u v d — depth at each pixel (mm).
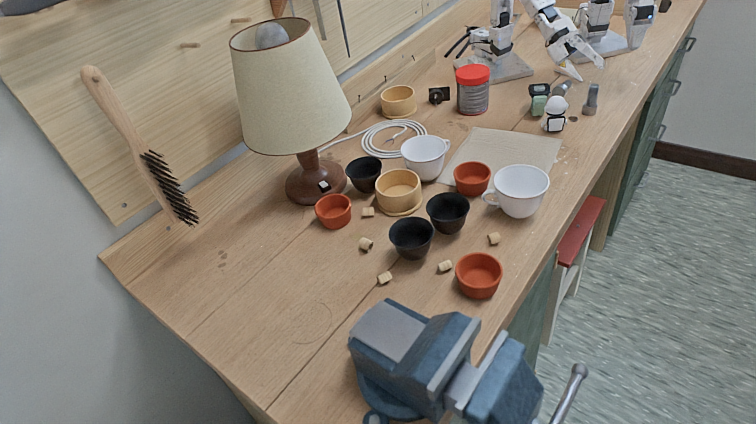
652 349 1425
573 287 1579
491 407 419
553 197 793
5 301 681
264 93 704
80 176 684
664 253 1687
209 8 756
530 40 1280
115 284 813
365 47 1100
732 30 1636
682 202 1860
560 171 841
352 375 603
